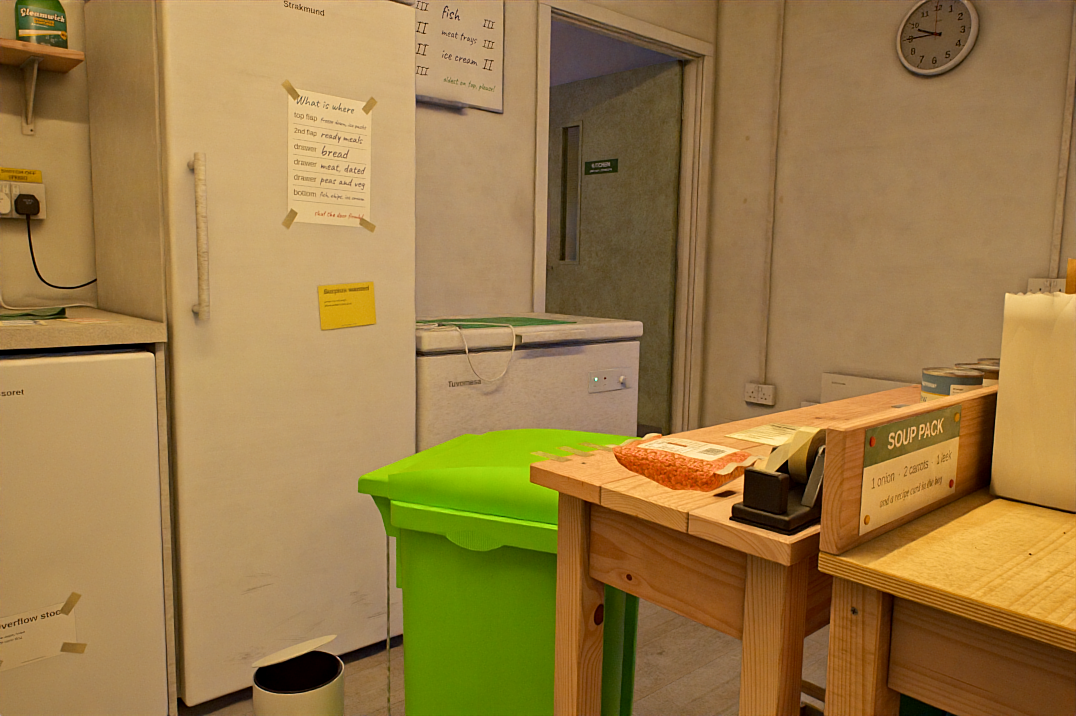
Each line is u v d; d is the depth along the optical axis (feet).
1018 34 9.474
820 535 2.239
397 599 6.944
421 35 8.939
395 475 4.228
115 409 5.273
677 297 13.038
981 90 9.810
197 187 5.306
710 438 3.687
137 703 5.555
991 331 9.901
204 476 5.712
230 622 5.949
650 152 13.057
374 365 6.559
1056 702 1.941
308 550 6.322
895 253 10.719
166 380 5.689
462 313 9.760
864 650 2.223
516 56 9.928
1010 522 2.537
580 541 3.115
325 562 6.435
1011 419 2.758
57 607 5.155
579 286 14.437
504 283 10.160
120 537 5.373
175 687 5.790
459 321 8.256
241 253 5.732
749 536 2.417
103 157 6.510
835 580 2.274
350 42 6.135
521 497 3.952
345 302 6.318
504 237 10.086
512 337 7.670
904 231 10.612
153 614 5.568
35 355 5.112
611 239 13.801
